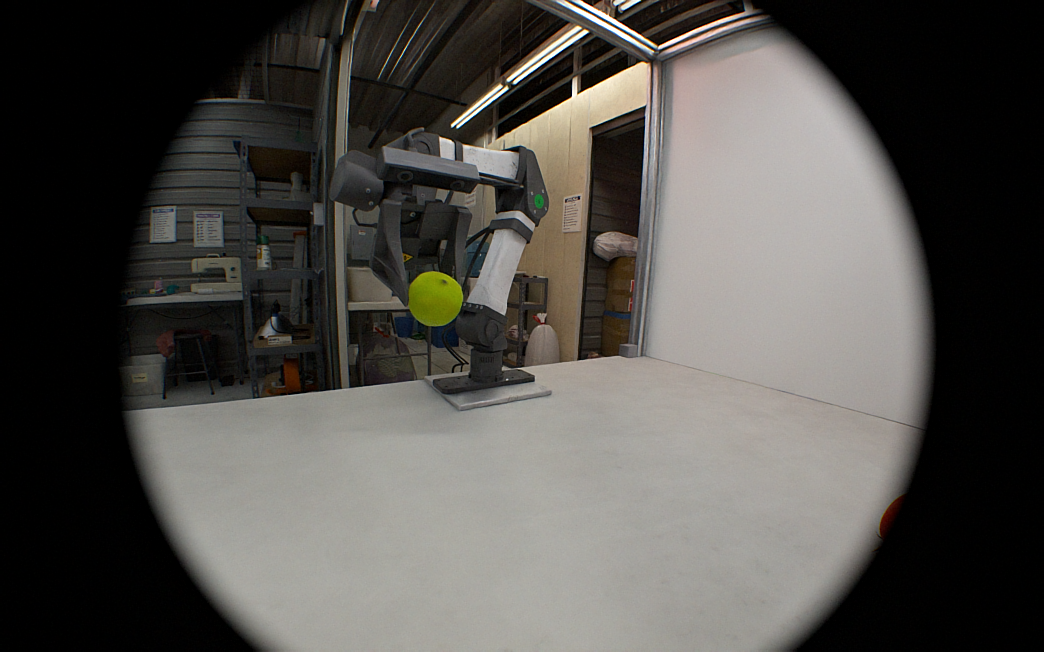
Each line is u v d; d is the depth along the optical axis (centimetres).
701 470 42.0
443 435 49.0
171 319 265.4
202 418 48.0
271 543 26.5
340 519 30.6
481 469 40.8
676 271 96.7
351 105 487.2
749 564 26.6
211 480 33.6
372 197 46.3
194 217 261.8
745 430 54.0
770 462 43.7
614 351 316.9
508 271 67.1
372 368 242.5
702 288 90.7
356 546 27.5
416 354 236.2
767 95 71.0
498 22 310.2
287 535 27.7
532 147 335.5
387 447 44.8
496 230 68.3
